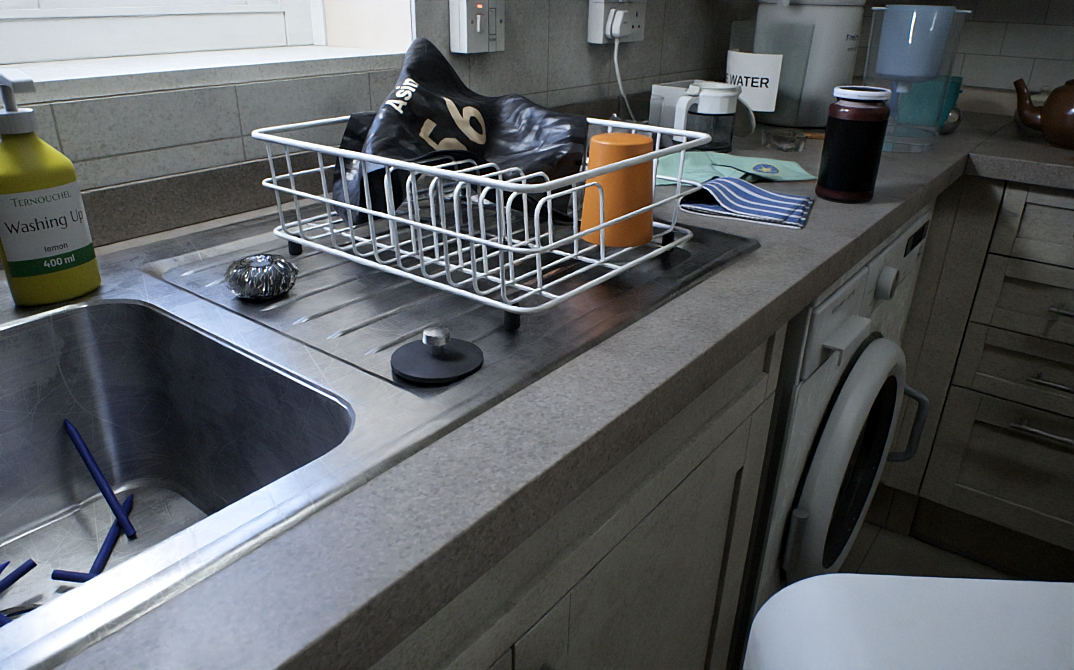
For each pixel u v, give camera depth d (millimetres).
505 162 820
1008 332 1421
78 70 800
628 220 722
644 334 597
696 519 819
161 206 821
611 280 719
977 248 1407
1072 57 1667
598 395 506
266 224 852
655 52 1559
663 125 1442
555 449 446
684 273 721
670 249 743
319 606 329
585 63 1377
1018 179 1296
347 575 347
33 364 614
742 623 1084
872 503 1763
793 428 937
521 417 479
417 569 354
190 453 662
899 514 1733
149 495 684
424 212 929
